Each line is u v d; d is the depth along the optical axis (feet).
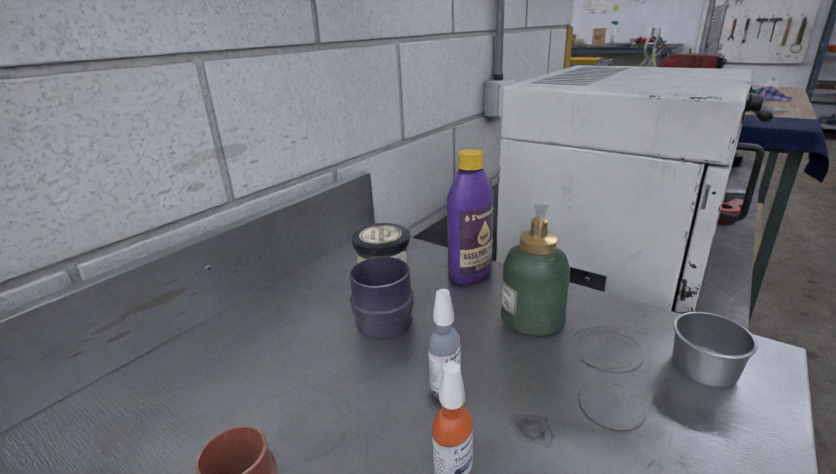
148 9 1.649
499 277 2.188
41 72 1.452
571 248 2.421
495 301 2.003
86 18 1.505
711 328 1.641
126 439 1.387
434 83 3.230
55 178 1.528
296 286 2.171
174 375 1.638
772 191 10.888
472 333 1.803
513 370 1.607
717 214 1.969
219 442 1.170
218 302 1.970
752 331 6.166
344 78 2.513
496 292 2.068
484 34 3.687
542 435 1.353
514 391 1.516
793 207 9.972
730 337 1.599
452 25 3.286
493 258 2.901
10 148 1.417
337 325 1.879
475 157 1.922
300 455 1.316
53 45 1.450
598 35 17.672
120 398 1.543
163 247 1.879
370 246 2.110
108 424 1.443
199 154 1.921
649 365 1.608
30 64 1.418
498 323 1.857
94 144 1.600
